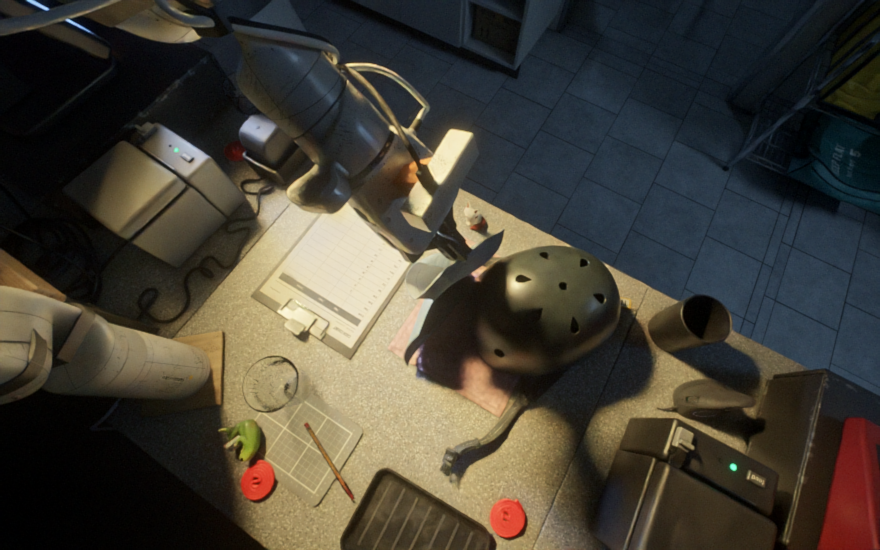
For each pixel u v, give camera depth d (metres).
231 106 0.823
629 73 2.119
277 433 0.587
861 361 1.558
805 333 1.598
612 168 1.888
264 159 0.697
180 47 0.732
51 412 1.457
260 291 0.669
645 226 1.773
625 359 0.636
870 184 1.661
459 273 0.501
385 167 0.335
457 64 2.130
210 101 0.778
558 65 2.135
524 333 0.521
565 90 2.070
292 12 0.260
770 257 1.722
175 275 0.682
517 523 0.543
